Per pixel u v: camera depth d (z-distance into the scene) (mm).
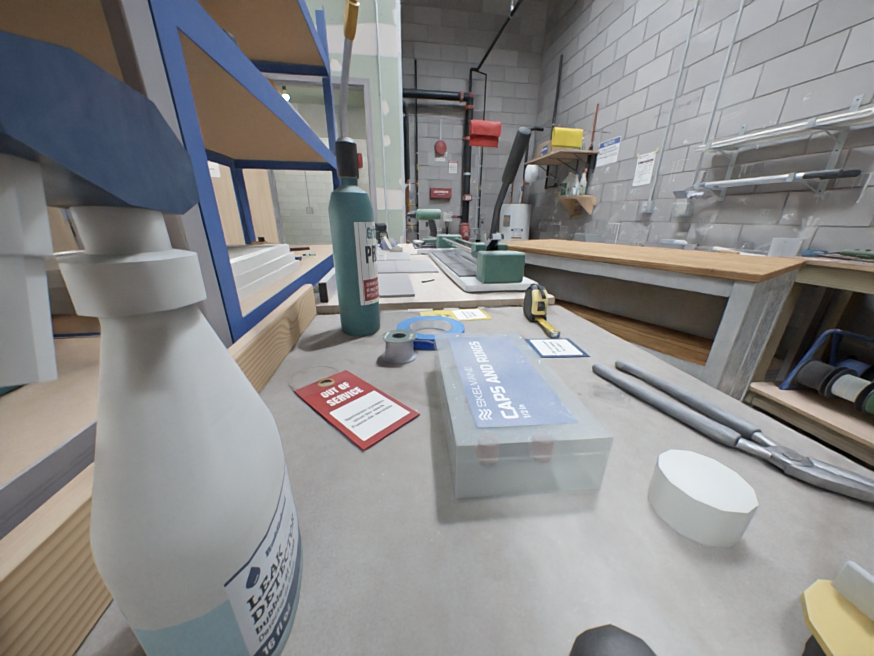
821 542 209
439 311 696
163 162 110
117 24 279
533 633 162
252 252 662
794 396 1560
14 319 66
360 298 529
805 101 1815
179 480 106
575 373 430
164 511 103
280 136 931
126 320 102
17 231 65
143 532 101
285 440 299
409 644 158
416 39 4405
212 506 111
